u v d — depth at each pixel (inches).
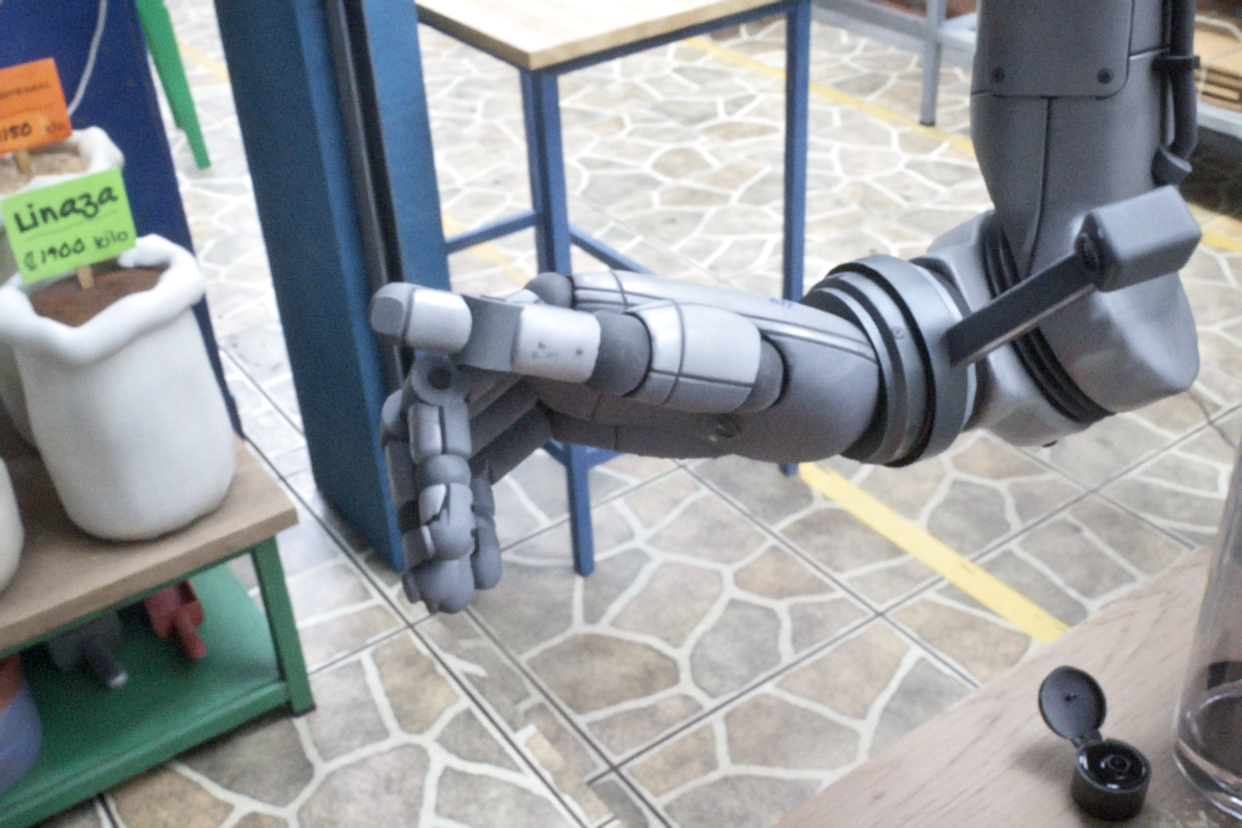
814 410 15.11
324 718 69.34
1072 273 14.16
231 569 75.91
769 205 118.37
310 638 74.50
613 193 122.30
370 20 63.38
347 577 78.74
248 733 68.75
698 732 67.16
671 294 14.67
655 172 125.77
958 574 76.02
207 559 60.94
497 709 69.22
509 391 15.57
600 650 72.46
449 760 66.50
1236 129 104.09
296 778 66.06
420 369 13.62
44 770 63.71
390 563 79.10
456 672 71.64
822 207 117.44
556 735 67.50
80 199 57.12
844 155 126.72
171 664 69.35
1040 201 16.26
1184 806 20.91
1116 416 88.30
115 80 76.28
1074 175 15.98
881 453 16.04
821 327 15.10
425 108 67.02
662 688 69.84
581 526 75.63
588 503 75.19
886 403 15.42
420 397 13.50
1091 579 75.10
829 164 125.15
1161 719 22.42
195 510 60.86
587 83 147.07
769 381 14.63
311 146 65.70
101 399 55.93
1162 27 15.52
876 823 20.95
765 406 14.85
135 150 78.59
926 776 21.68
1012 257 16.57
